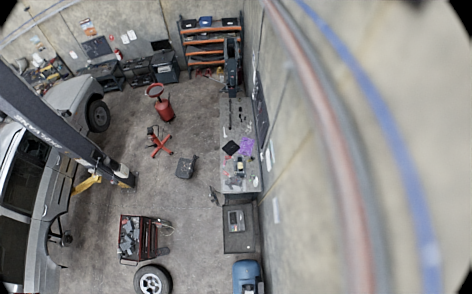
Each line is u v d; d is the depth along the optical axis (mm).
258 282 2085
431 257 242
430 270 232
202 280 2952
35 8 2344
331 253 779
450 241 212
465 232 179
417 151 338
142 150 4250
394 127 419
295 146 1353
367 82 496
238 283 2458
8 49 2891
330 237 808
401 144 395
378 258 425
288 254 1506
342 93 686
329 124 665
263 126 2543
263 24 2013
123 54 4653
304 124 1152
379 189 492
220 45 4659
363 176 547
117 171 2992
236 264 2661
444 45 205
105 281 2802
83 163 2400
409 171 348
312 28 842
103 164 2714
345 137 638
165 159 4129
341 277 655
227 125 3446
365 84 498
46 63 3900
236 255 3180
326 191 881
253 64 3154
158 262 3088
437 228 256
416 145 340
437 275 221
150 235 3216
